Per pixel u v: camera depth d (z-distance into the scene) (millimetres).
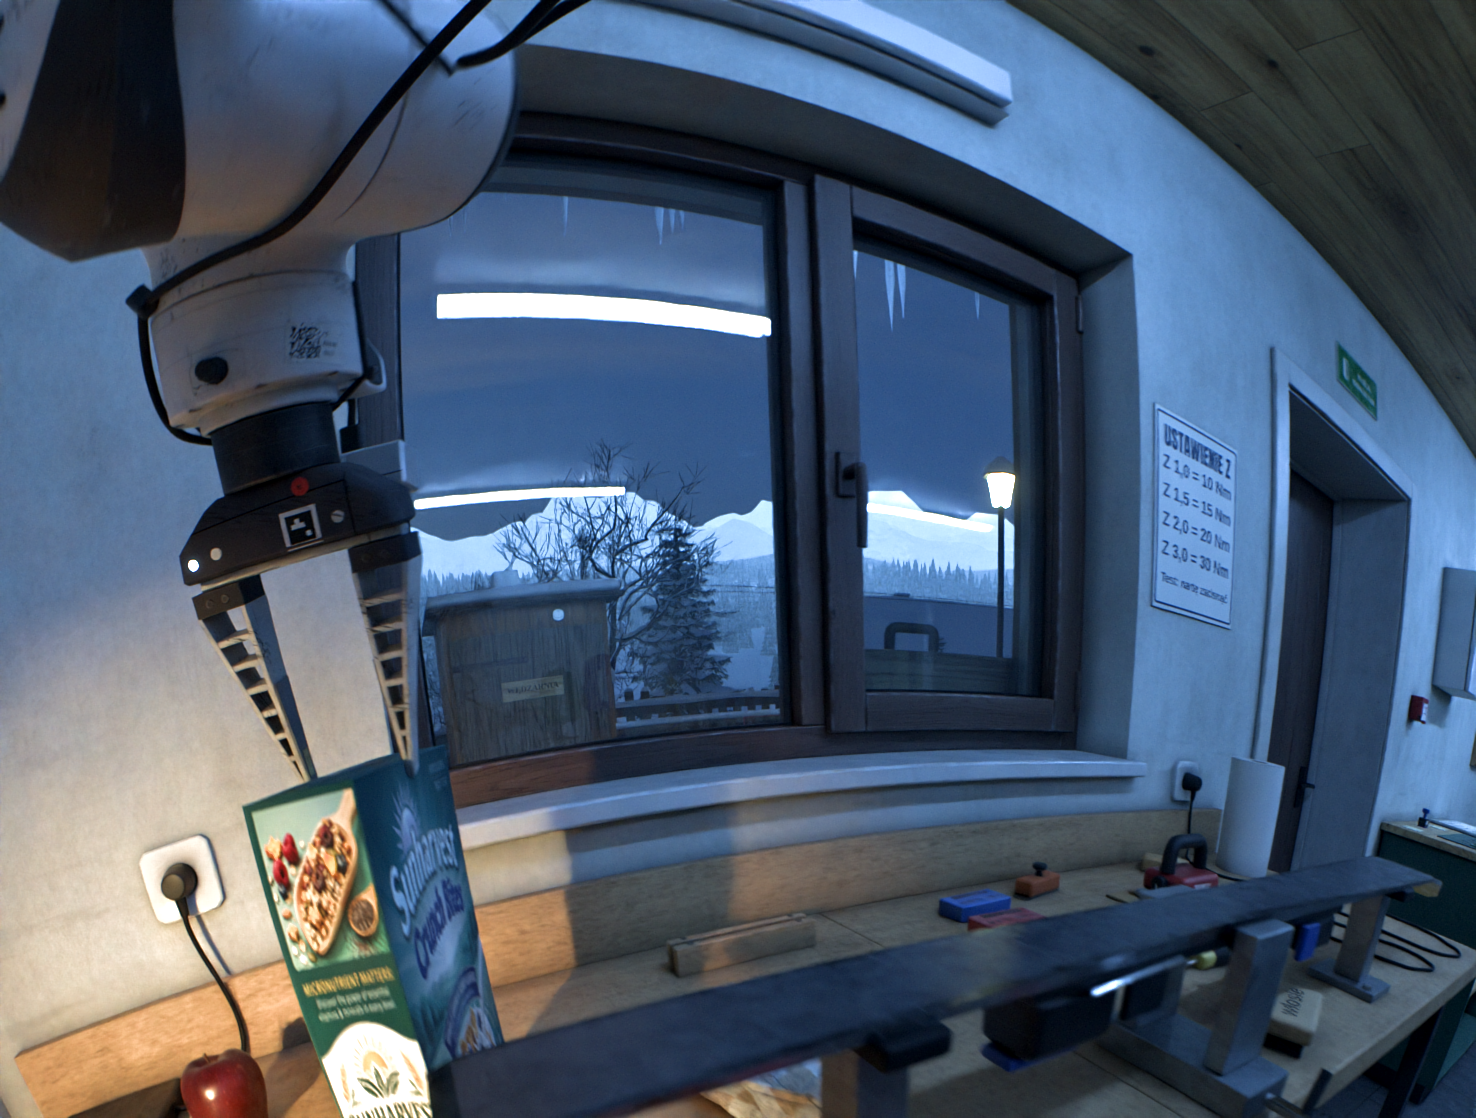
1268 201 601
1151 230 603
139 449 341
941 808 1022
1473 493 1424
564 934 817
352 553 227
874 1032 337
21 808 440
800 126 414
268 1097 610
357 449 232
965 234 611
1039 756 1093
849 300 632
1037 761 1031
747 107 375
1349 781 1843
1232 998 501
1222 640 1141
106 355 264
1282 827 2016
